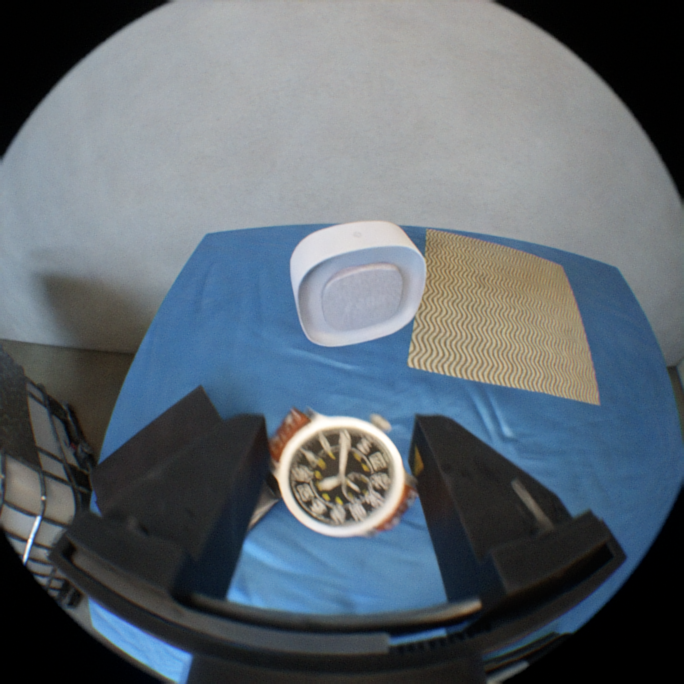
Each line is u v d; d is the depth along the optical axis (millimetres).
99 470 247
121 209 651
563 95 251
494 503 57
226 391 344
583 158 370
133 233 737
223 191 636
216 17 209
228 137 507
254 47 309
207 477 71
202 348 387
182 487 66
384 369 348
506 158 469
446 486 68
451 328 377
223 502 62
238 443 90
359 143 518
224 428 99
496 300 404
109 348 1444
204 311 432
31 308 1146
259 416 109
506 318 381
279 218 707
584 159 370
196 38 253
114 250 793
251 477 88
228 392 343
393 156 535
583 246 592
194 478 70
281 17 242
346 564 217
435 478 78
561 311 383
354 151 536
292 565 218
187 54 289
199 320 421
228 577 54
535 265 457
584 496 206
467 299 408
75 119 319
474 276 439
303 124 486
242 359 371
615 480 199
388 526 93
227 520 63
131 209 657
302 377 349
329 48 321
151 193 620
